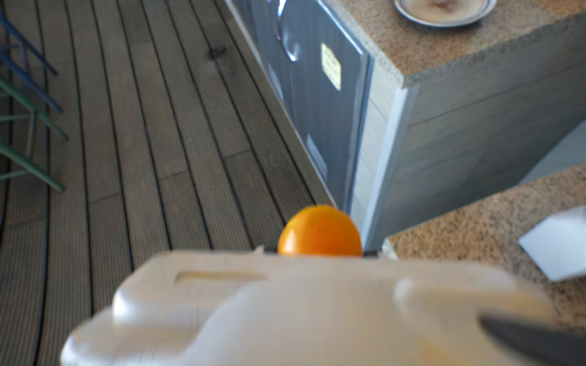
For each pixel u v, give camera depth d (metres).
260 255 0.206
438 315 0.092
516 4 0.637
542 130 1.001
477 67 0.651
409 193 1.015
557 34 0.666
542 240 0.337
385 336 0.073
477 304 0.133
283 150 1.648
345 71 0.801
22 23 2.334
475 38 0.600
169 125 1.791
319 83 1.011
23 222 1.530
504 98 0.779
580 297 0.339
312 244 0.231
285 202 1.490
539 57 0.703
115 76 2.033
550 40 0.672
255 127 1.742
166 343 0.135
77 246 1.446
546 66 0.742
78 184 1.621
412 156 0.837
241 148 1.675
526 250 0.361
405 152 0.808
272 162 1.613
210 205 1.508
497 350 0.083
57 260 1.419
